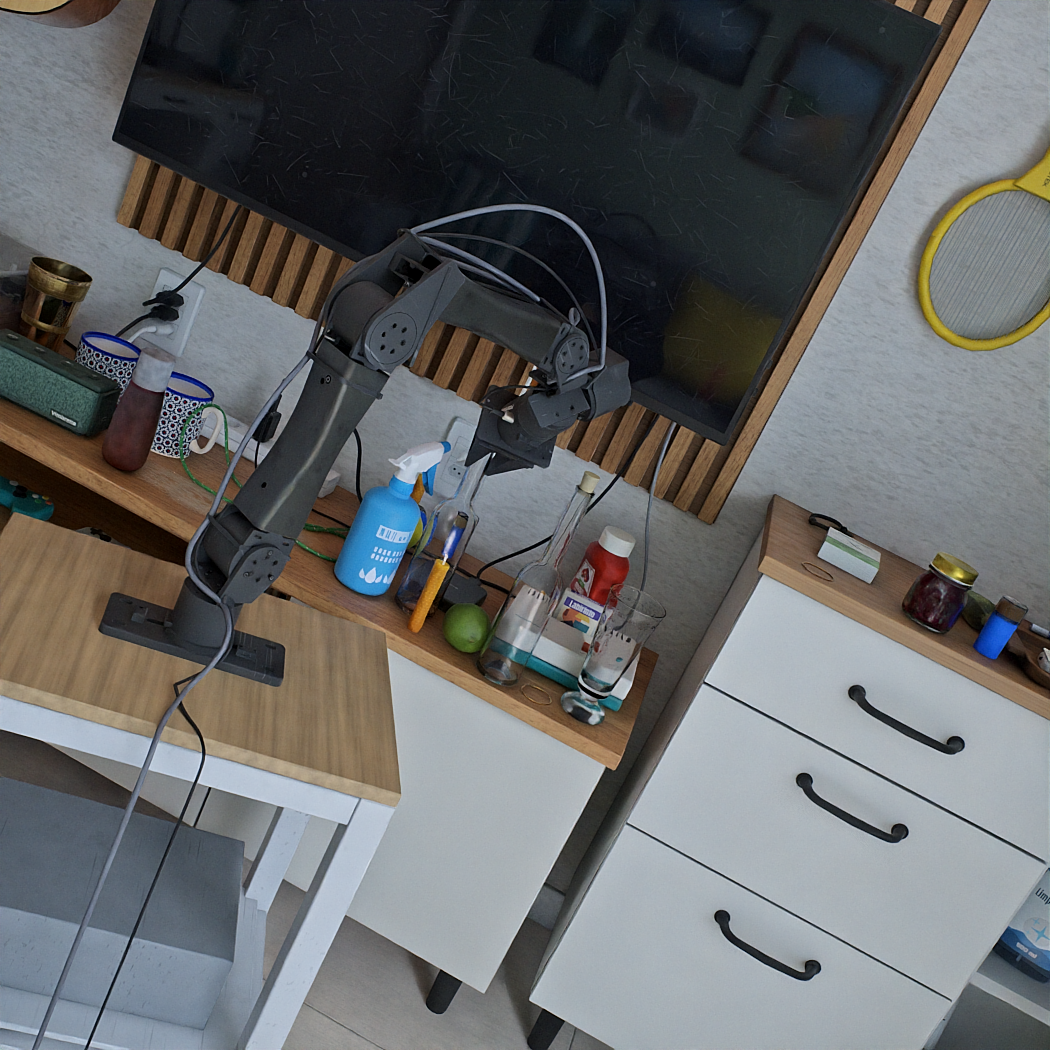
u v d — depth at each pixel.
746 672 1.493
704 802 1.544
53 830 1.368
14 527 1.324
